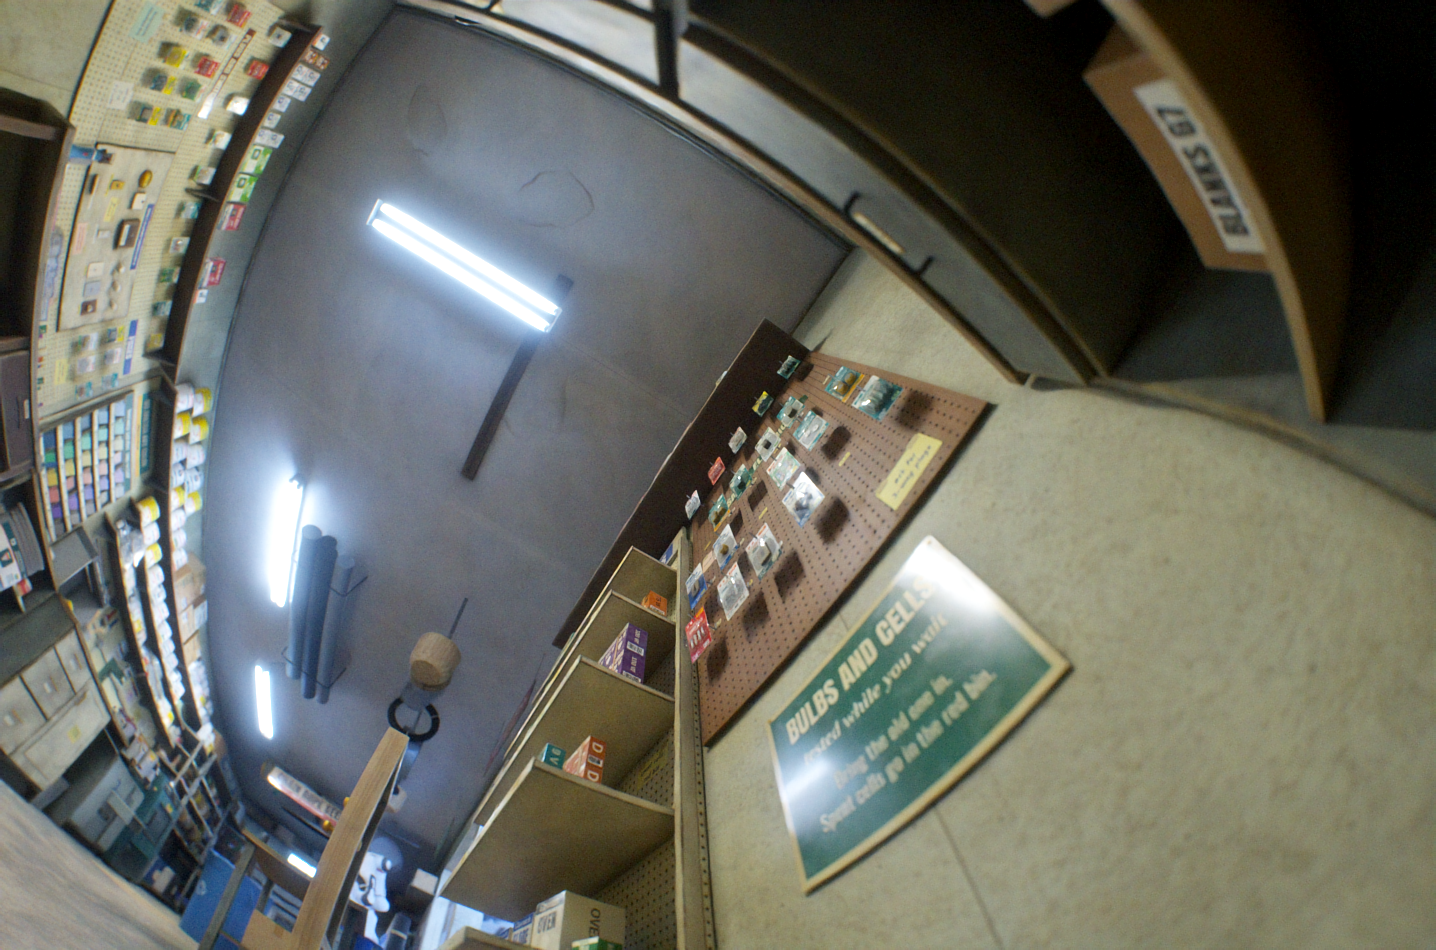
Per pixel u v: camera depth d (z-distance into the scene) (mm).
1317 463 217
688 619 1395
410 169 1955
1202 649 279
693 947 504
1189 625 303
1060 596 459
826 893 465
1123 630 367
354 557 2629
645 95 507
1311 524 210
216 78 704
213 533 2424
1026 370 617
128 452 1264
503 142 1992
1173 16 95
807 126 400
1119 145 385
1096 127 378
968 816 394
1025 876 295
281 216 1867
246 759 3297
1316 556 196
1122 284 444
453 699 3066
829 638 807
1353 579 146
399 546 2639
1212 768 208
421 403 2384
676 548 1951
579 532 2728
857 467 1033
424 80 1776
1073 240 424
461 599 2799
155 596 1669
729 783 791
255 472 2348
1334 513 186
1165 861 191
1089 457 513
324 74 1458
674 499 2072
